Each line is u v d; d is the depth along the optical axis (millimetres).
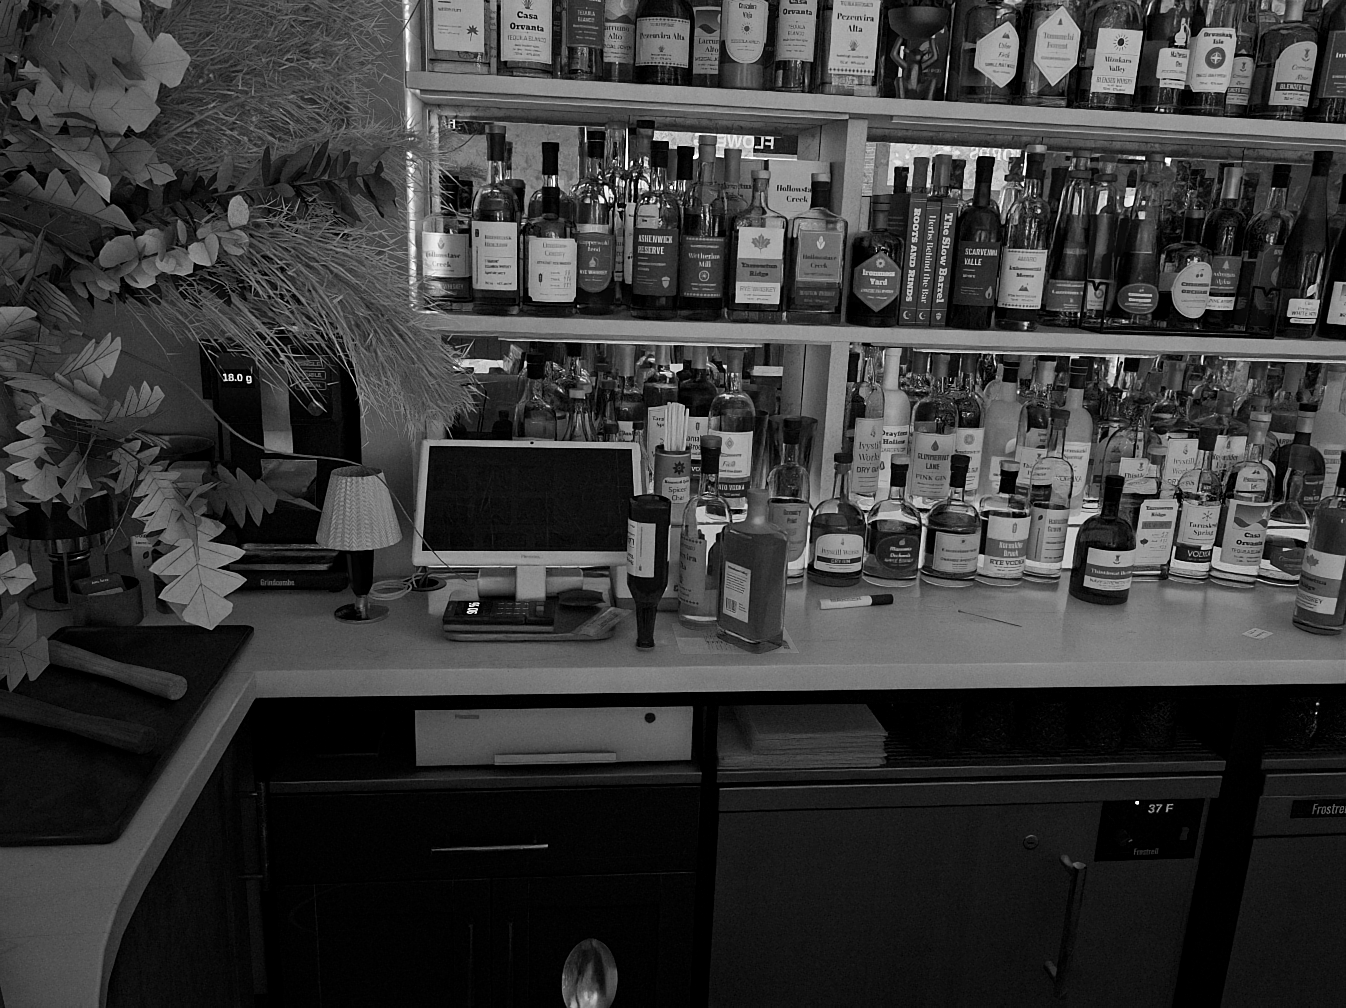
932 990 1816
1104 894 1824
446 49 1707
